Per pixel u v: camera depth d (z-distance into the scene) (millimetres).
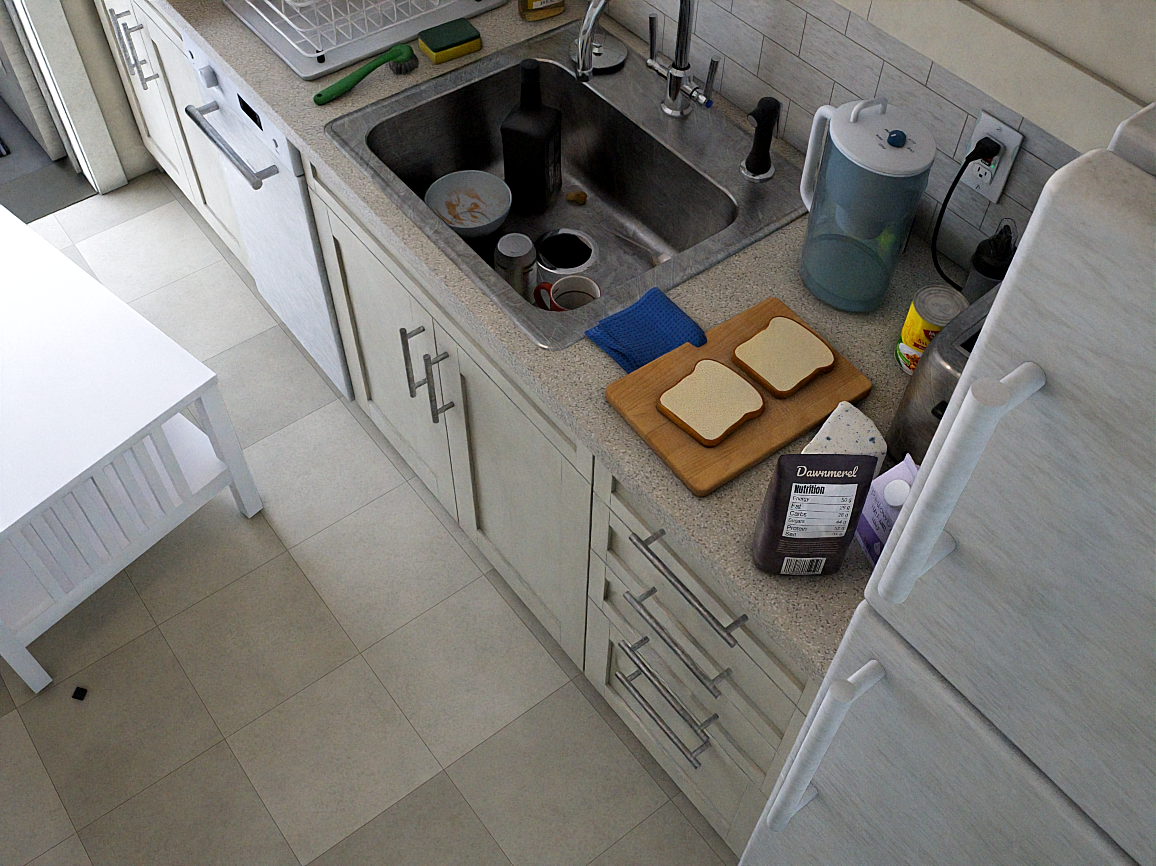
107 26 2661
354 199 1678
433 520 2388
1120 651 682
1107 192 545
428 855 1946
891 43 1483
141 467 2024
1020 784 846
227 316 2755
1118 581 654
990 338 644
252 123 1991
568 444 1557
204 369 2052
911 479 1195
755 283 1556
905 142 1344
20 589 2040
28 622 1998
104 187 3025
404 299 1828
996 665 797
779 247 1603
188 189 2804
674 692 1700
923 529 689
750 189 1679
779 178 1697
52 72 2717
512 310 1509
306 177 1938
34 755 2043
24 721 2084
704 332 1472
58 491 1879
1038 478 668
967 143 1462
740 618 1352
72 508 2155
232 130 2140
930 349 1235
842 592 1249
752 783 1620
